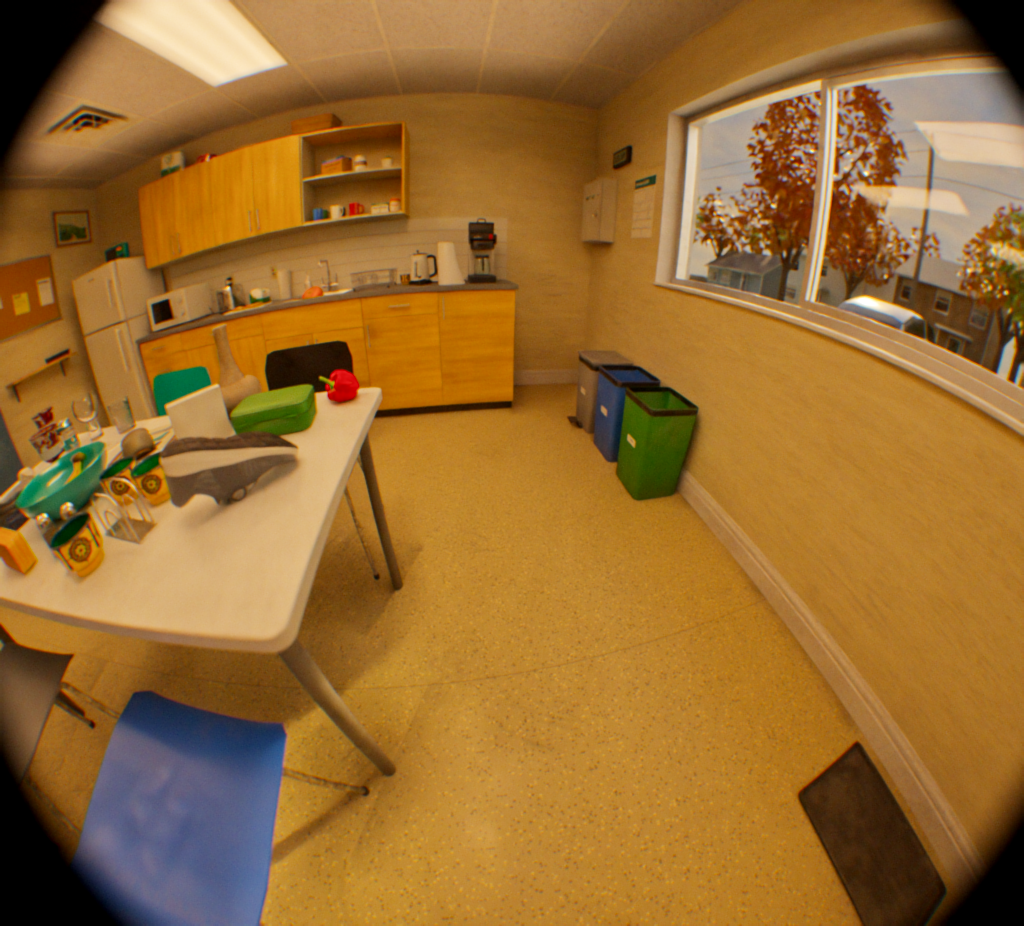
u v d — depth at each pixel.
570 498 1.817
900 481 0.687
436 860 0.542
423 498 1.762
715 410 1.564
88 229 1.277
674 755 0.776
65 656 0.322
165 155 1.319
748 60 0.833
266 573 0.381
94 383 1.688
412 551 1.445
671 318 1.837
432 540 1.511
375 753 0.623
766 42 0.712
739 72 0.904
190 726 0.369
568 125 2.244
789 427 1.129
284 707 0.800
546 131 2.245
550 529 1.611
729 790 0.662
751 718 0.833
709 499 1.639
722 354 1.469
